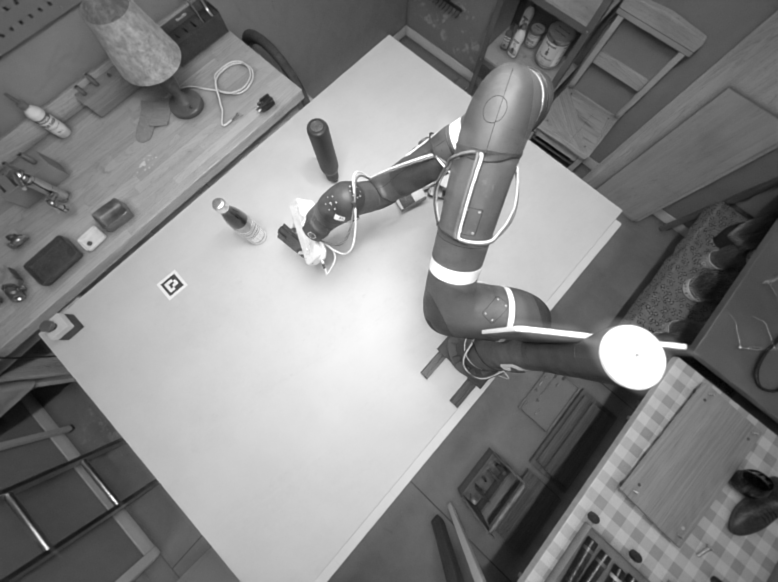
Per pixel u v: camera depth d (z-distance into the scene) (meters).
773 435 1.034
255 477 0.892
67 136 1.133
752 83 1.248
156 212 1.071
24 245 1.043
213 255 1.036
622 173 1.837
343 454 0.906
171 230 1.055
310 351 0.969
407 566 1.596
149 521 1.636
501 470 1.515
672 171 1.651
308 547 0.854
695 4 1.225
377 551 1.610
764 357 1.041
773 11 1.109
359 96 1.175
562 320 1.875
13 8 0.883
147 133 1.136
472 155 0.407
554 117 1.668
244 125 1.148
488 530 1.391
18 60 0.969
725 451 0.982
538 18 1.645
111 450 1.710
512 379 1.799
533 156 1.122
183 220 1.063
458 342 0.913
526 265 1.033
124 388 0.943
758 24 1.154
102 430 1.732
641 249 1.975
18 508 1.167
